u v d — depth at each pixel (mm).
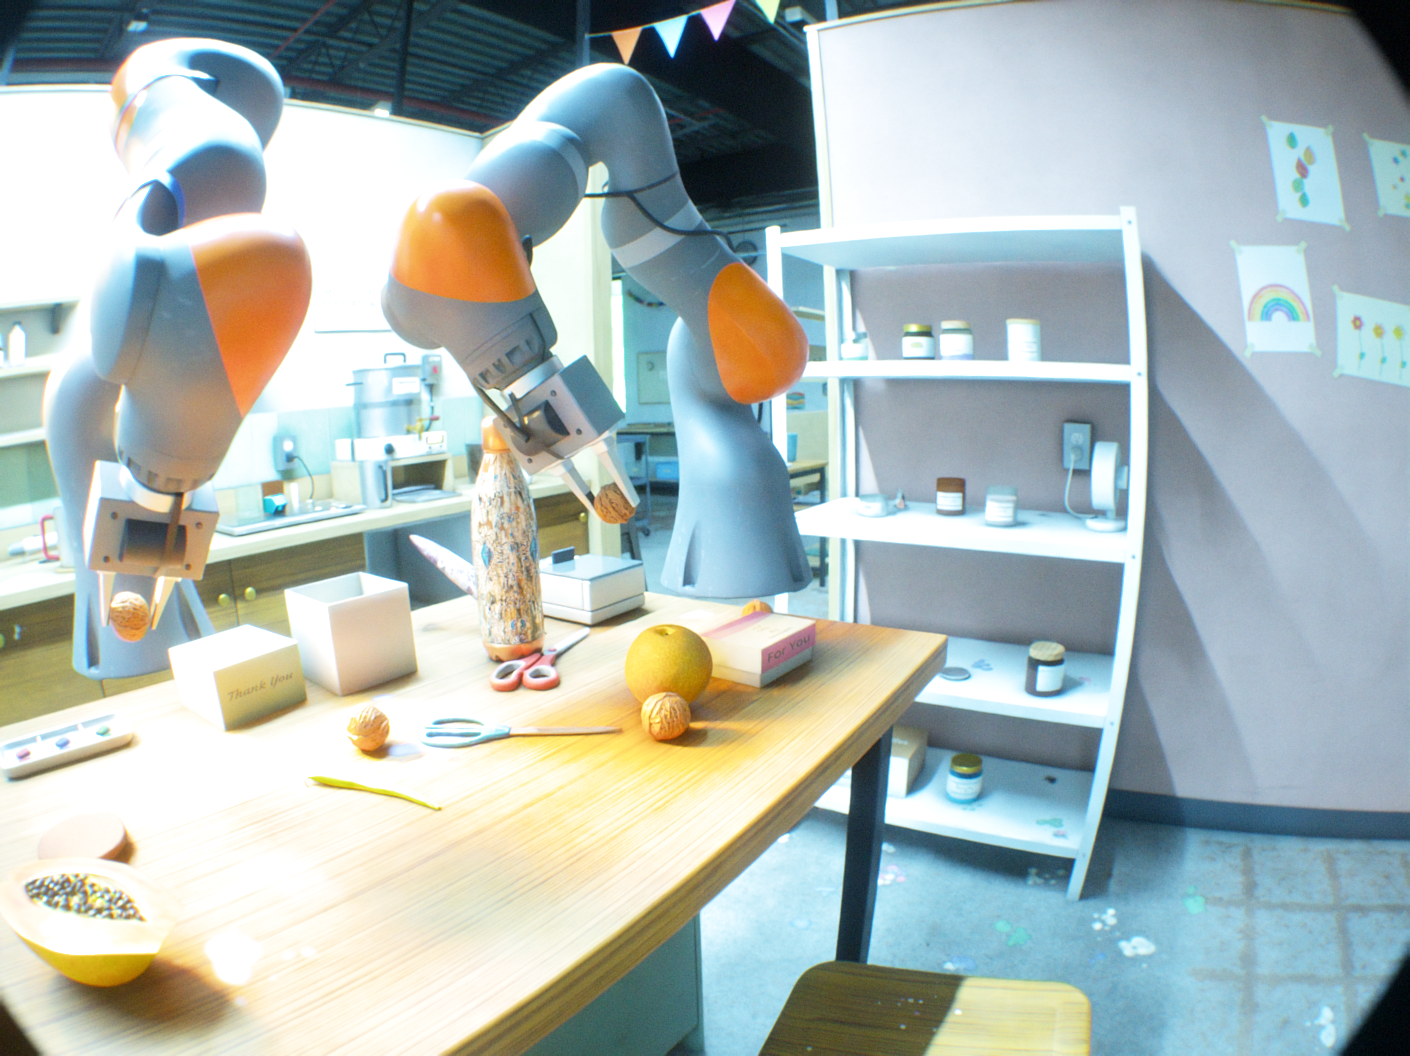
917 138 1942
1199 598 1693
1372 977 868
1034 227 1421
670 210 983
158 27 3068
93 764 520
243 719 656
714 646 800
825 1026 586
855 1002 615
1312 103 1214
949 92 1852
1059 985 580
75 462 701
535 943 383
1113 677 1464
